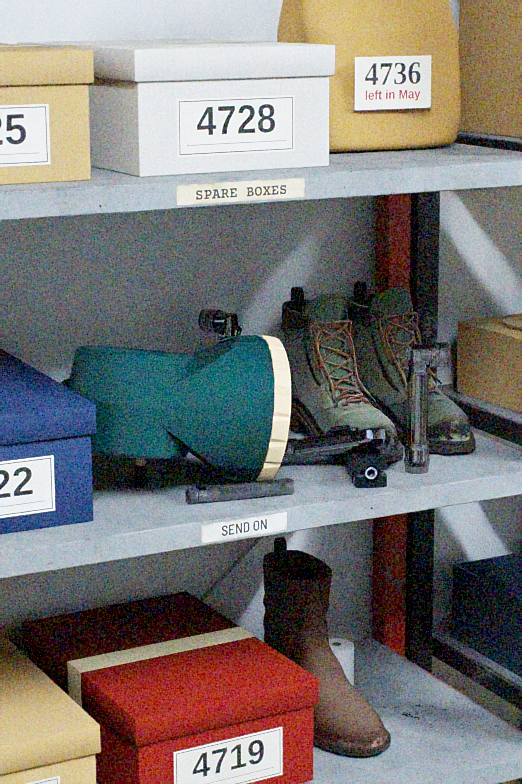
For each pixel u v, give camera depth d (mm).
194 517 1828
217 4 2187
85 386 1842
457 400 2348
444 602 2539
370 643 2446
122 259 2197
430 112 2038
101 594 2279
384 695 2265
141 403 1825
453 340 2454
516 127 2208
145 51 1734
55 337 2177
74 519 1807
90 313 2192
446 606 2543
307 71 1825
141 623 2168
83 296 2183
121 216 2185
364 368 2200
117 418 1826
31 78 1686
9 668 2029
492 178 1895
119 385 1825
